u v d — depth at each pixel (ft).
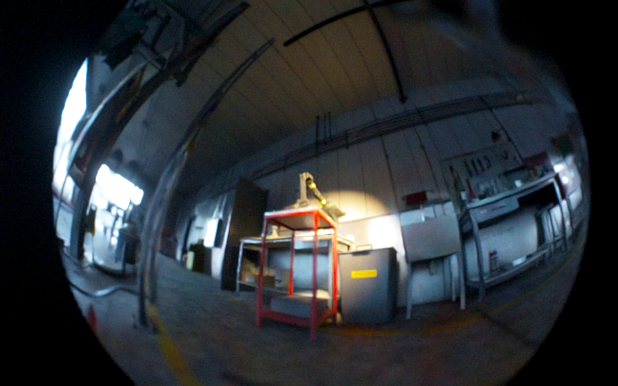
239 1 3.854
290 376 1.185
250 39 6.236
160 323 1.275
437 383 0.555
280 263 8.598
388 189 7.340
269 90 9.617
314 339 2.482
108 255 2.363
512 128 4.372
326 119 11.912
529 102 3.297
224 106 10.317
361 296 4.050
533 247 2.402
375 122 9.408
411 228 4.403
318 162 10.363
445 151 6.463
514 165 3.996
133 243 3.434
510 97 4.414
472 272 3.993
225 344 1.685
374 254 4.382
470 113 6.204
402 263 5.702
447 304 3.550
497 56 0.229
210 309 3.328
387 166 7.837
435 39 5.350
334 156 9.896
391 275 3.954
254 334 2.482
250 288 8.323
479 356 0.584
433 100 7.824
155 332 0.910
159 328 1.108
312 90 9.778
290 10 4.965
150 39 3.178
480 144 5.473
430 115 7.359
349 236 7.305
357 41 6.638
